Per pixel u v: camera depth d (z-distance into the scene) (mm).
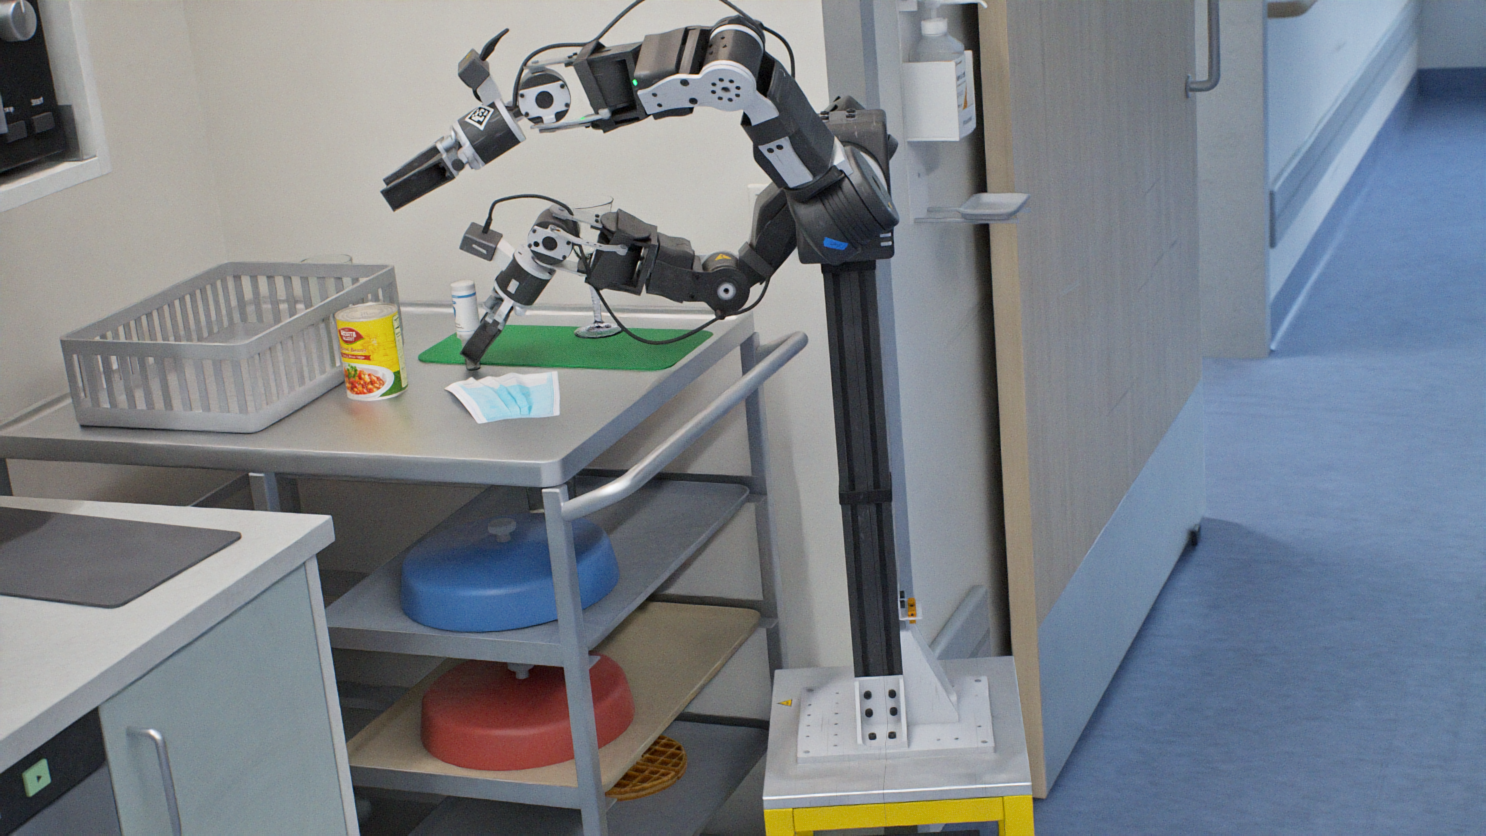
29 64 2383
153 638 2264
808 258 2654
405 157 3240
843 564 3212
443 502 3416
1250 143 5593
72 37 2428
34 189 2377
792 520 3217
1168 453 4421
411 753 2863
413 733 2917
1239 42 5522
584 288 3210
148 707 2305
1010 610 3585
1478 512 4695
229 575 2400
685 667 3036
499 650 2661
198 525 2552
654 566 2891
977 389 3497
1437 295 6151
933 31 3078
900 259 3129
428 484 3266
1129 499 4129
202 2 3272
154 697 2313
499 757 2791
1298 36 6059
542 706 2826
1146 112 4115
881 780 2779
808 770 2819
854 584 2830
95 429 2817
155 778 2321
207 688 2394
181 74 3287
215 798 2417
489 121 2464
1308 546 4599
